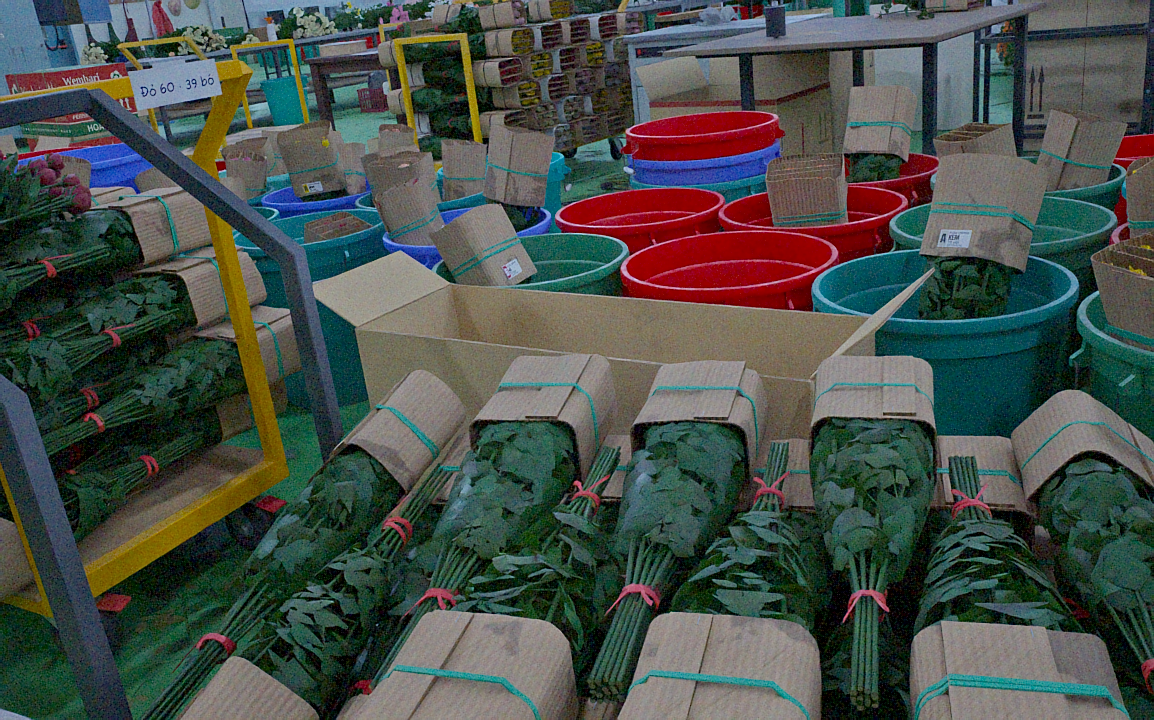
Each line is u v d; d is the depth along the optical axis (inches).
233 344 81.16
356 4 1104.34
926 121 141.34
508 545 41.10
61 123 263.95
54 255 76.68
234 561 84.20
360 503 51.35
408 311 79.03
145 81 62.49
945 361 65.24
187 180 54.76
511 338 81.64
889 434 44.89
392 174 117.74
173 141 372.09
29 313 80.33
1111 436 46.34
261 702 36.68
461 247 89.30
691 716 29.11
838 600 50.01
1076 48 192.08
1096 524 39.60
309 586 44.42
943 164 74.12
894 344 66.01
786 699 29.62
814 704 31.14
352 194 138.50
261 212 128.89
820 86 167.69
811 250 86.23
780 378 57.04
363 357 75.22
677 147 111.07
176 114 373.51
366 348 74.69
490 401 53.14
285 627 40.64
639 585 38.30
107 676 41.45
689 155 110.98
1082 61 192.32
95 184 137.26
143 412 76.44
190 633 74.95
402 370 73.45
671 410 49.57
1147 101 179.22
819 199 88.74
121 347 83.12
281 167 161.46
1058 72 195.06
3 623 79.12
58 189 78.92
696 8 624.76
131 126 54.53
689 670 30.80
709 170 111.21
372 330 73.74
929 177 104.83
